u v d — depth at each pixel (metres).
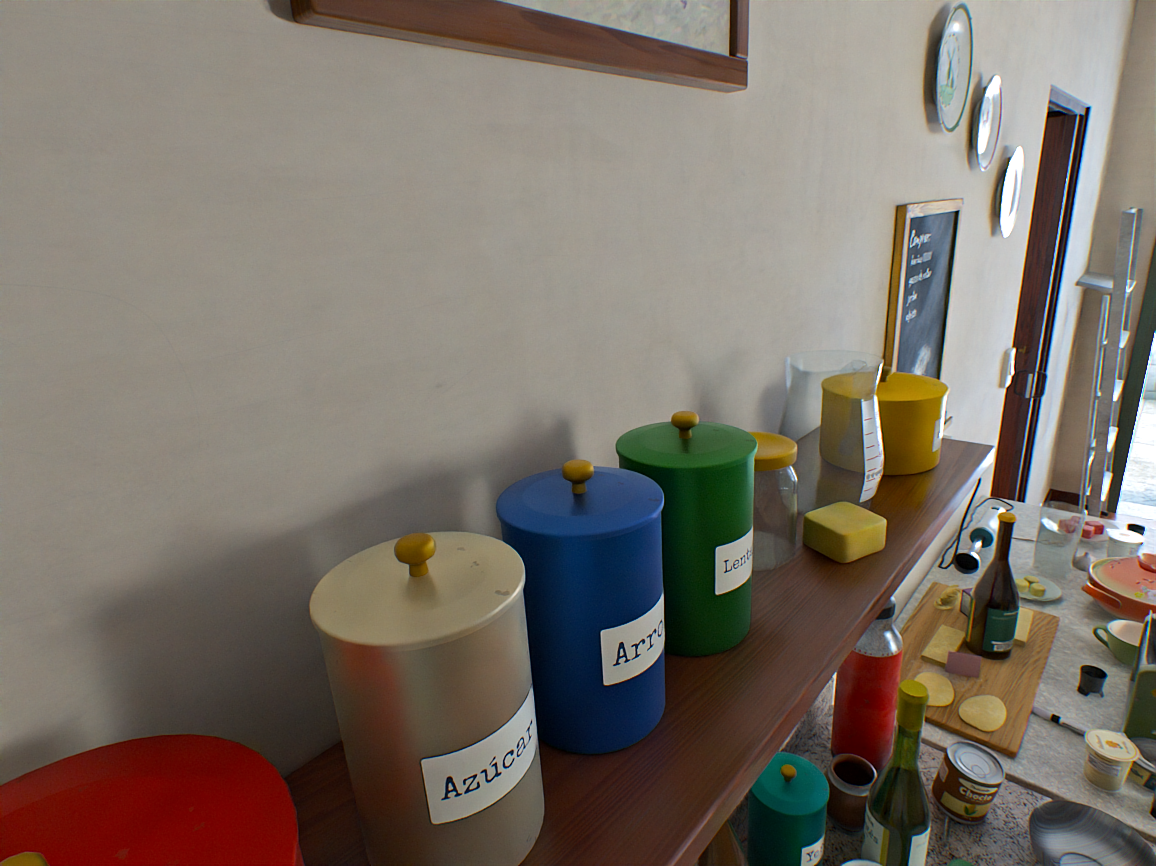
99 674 0.328
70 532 0.309
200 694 0.367
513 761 0.325
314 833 0.371
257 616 0.384
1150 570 1.433
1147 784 1.060
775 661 0.484
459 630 0.284
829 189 0.875
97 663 0.327
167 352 0.327
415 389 0.440
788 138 0.767
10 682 0.302
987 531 1.787
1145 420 4.936
